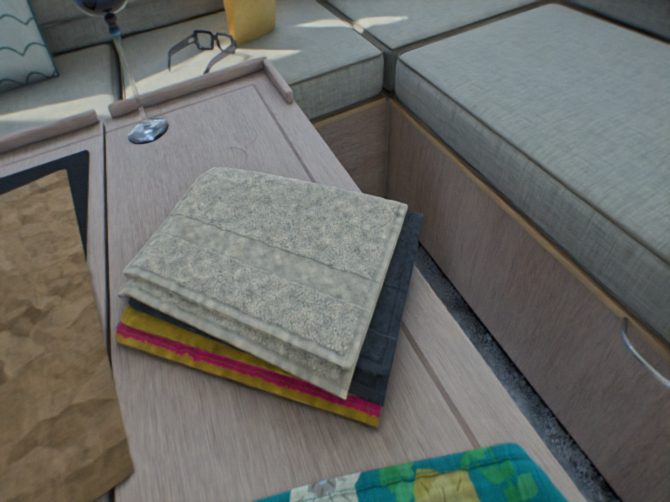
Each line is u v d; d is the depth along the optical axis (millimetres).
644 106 688
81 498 276
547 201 616
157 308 351
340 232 383
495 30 950
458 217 872
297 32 1044
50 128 611
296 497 267
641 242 502
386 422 296
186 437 301
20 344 363
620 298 551
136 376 338
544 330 716
